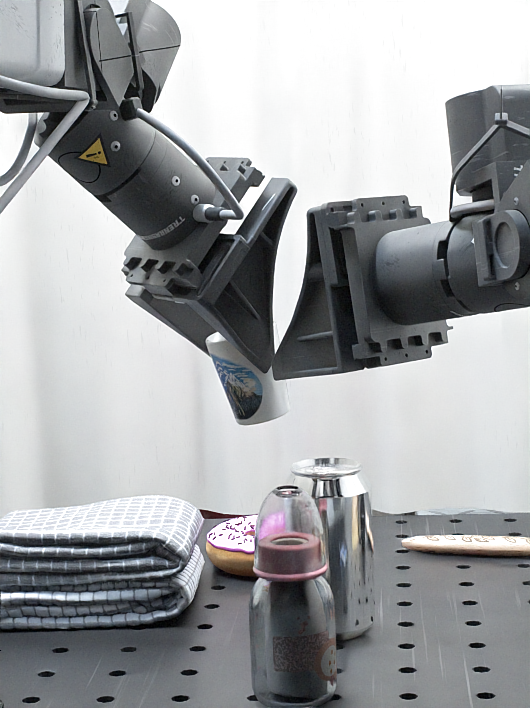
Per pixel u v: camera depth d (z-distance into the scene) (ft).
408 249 3.082
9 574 4.086
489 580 4.374
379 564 4.565
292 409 5.115
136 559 4.070
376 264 3.128
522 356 5.014
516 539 4.584
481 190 2.987
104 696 3.614
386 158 4.983
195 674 3.762
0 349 5.146
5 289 5.139
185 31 4.987
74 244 5.079
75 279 5.098
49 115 3.157
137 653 3.891
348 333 3.186
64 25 2.918
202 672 3.743
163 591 4.079
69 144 3.149
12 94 3.046
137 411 5.183
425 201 5.038
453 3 4.934
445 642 3.887
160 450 5.222
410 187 5.025
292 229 5.009
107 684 3.687
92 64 2.994
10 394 5.184
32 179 5.089
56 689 3.668
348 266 3.132
